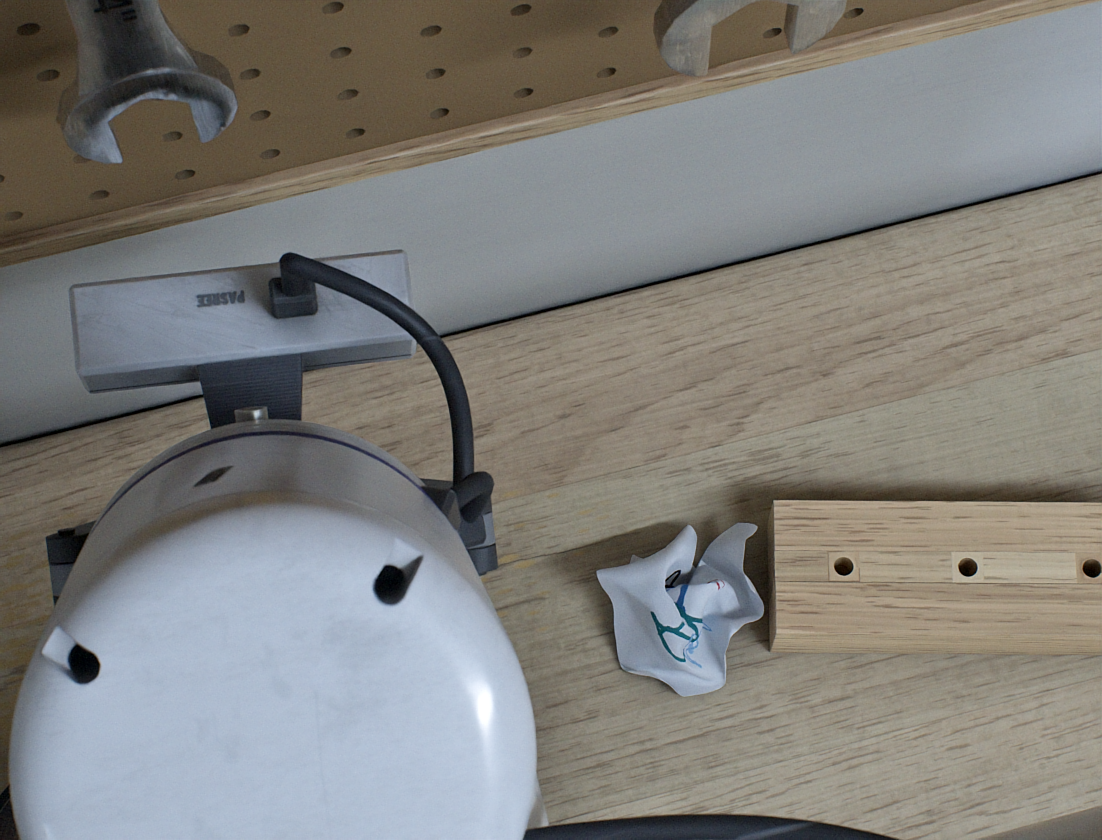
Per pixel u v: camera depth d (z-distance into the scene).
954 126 0.913
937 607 0.900
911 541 0.908
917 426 0.955
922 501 0.913
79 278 0.837
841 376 0.962
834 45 0.752
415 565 0.469
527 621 0.930
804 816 0.906
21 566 0.938
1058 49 0.873
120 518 0.523
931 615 0.899
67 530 0.708
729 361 0.964
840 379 0.962
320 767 0.464
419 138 0.742
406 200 0.848
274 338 0.658
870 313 0.970
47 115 0.670
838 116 0.877
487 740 0.467
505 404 0.958
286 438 0.569
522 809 0.474
